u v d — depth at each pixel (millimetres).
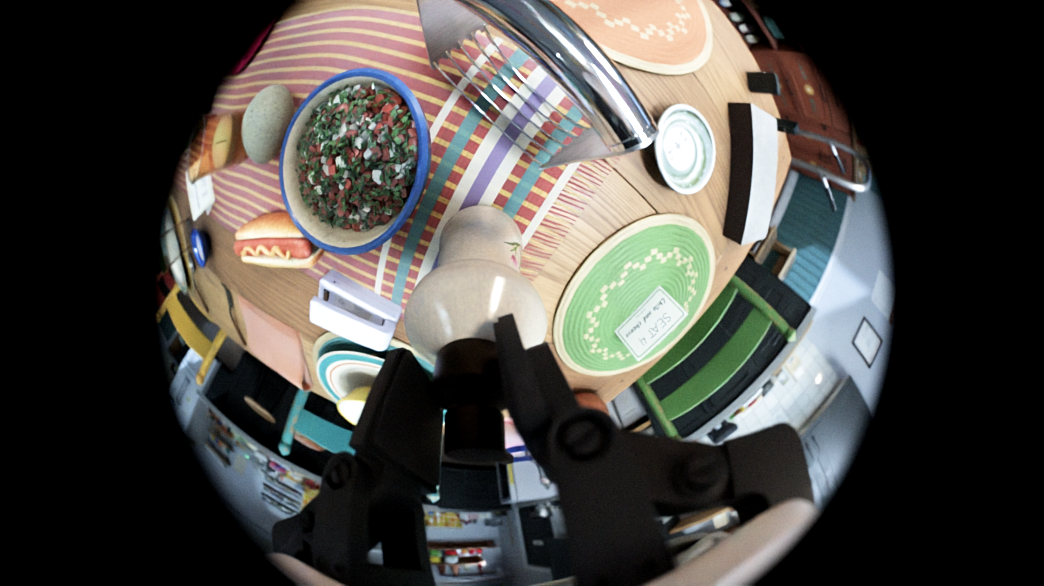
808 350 607
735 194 185
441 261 123
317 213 106
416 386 60
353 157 87
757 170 140
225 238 97
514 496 1186
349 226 123
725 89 110
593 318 269
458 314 75
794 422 506
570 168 169
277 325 194
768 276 796
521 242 175
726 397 834
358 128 82
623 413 1538
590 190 184
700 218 215
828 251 504
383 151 95
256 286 156
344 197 103
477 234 127
